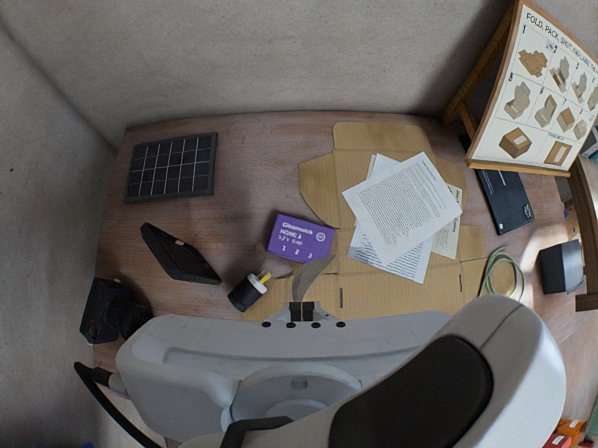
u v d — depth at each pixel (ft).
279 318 0.542
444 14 0.841
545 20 0.498
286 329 0.443
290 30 1.059
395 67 1.251
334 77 1.371
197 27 0.996
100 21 0.804
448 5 0.784
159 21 0.916
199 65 1.241
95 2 0.687
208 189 1.435
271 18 0.988
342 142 1.539
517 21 0.581
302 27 1.041
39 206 1.097
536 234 1.277
